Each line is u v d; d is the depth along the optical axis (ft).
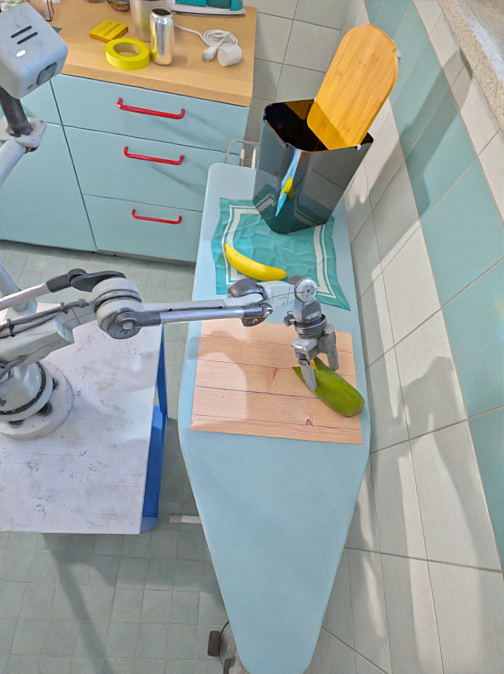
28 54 1.329
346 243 2.960
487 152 1.803
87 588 4.027
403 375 2.317
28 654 3.703
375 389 2.650
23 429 1.940
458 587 1.663
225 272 2.644
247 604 1.769
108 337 2.411
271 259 2.764
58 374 2.101
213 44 3.759
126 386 2.282
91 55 3.389
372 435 2.613
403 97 2.716
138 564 4.200
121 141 3.955
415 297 2.284
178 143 3.942
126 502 1.992
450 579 1.717
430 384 2.043
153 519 3.175
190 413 2.152
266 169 2.551
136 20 3.431
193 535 4.419
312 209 2.727
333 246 2.914
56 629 3.826
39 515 1.903
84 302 1.487
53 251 5.940
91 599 3.988
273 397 2.266
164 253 5.604
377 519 2.410
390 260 2.651
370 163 3.174
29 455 2.024
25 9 1.337
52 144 4.030
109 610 3.968
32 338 1.473
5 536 4.127
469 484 1.677
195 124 3.739
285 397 2.278
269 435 2.156
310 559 1.898
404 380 2.300
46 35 1.378
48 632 3.805
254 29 4.072
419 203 2.354
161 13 3.252
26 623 3.810
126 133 3.868
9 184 4.561
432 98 2.335
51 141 3.997
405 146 2.609
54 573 4.042
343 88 2.287
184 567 4.255
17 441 2.046
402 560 2.094
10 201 4.815
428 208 2.250
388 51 1.984
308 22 4.433
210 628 4.029
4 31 1.283
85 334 2.396
